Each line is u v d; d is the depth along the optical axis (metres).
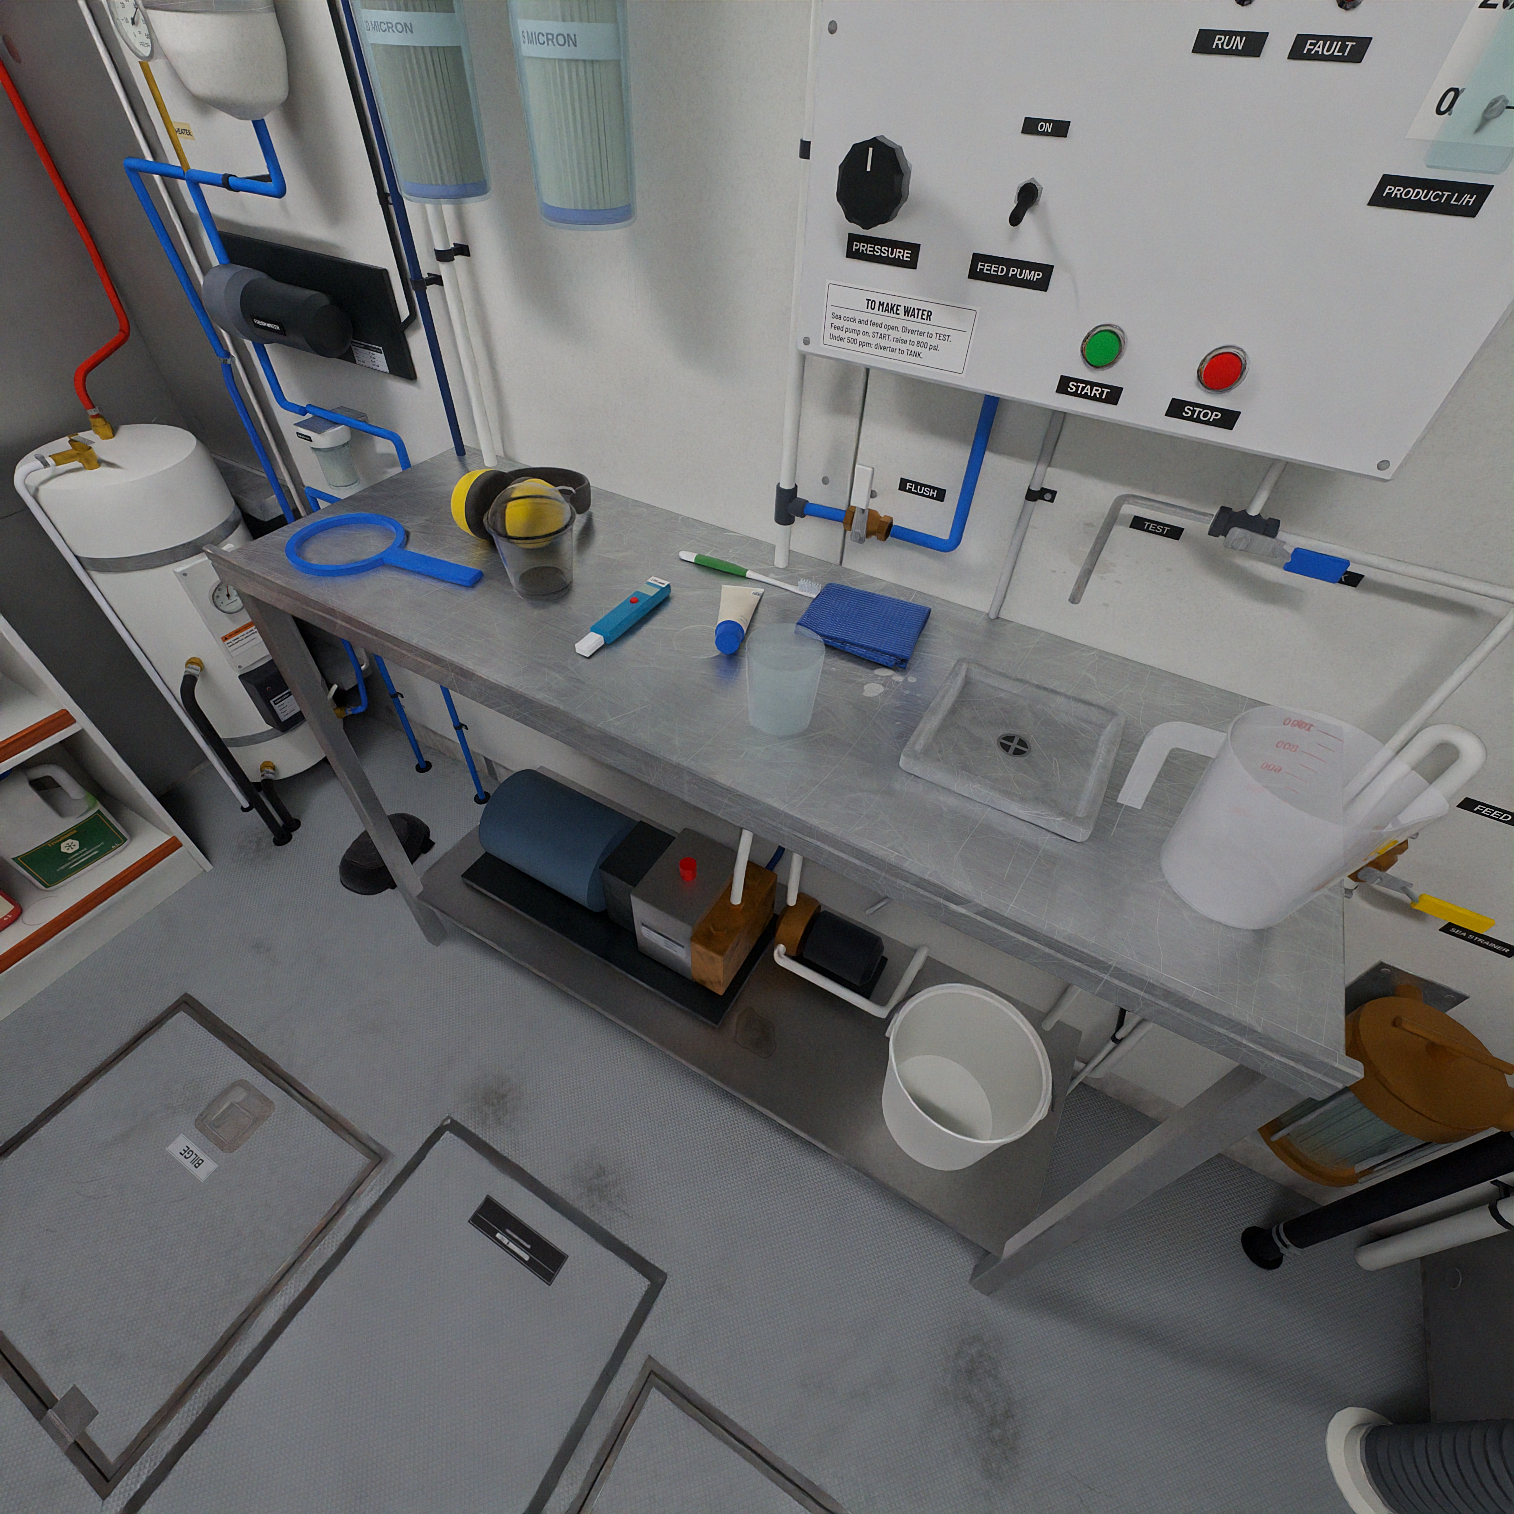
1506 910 0.764
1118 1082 1.308
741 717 0.710
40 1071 1.313
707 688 0.739
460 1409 1.017
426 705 1.744
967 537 0.808
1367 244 0.434
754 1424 1.019
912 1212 1.205
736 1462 0.991
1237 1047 0.508
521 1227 1.169
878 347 0.607
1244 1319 1.121
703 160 0.706
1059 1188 1.238
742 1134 1.280
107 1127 1.253
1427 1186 0.893
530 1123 1.280
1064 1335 1.099
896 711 0.724
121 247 1.257
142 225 1.194
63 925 1.397
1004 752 0.683
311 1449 0.984
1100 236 0.493
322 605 0.793
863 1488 0.978
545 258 0.856
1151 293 0.498
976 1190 1.073
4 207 1.181
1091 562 0.560
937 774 0.646
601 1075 1.341
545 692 0.726
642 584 0.866
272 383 1.157
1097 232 0.492
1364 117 0.405
